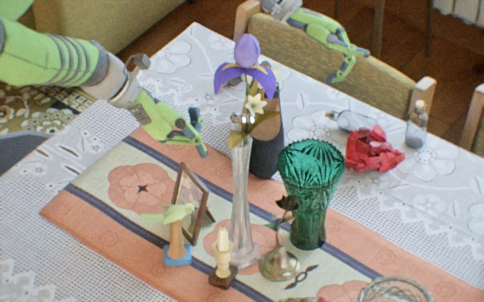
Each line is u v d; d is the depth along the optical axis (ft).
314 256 6.796
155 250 6.831
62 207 7.078
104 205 7.089
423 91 7.694
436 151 7.421
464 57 11.945
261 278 6.680
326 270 6.720
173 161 7.356
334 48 7.390
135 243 6.870
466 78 11.712
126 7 11.367
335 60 8.124
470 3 11.330
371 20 12.385
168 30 12.276
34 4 10.732
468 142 7.896
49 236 6.920
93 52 6.394
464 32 11.950
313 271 6.716
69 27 10.793
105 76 6.590
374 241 6.874
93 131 7.570
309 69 8.283
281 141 7.316
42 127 11.192
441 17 12.025
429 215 7.029
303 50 8.244
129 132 7.556
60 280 6.681
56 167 7.331
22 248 6.859
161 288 6.629
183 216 6.508
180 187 6.856
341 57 8.088
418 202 7.106
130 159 7.370
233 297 6.581
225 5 12.580
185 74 7.964
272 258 6.674
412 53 11.994
